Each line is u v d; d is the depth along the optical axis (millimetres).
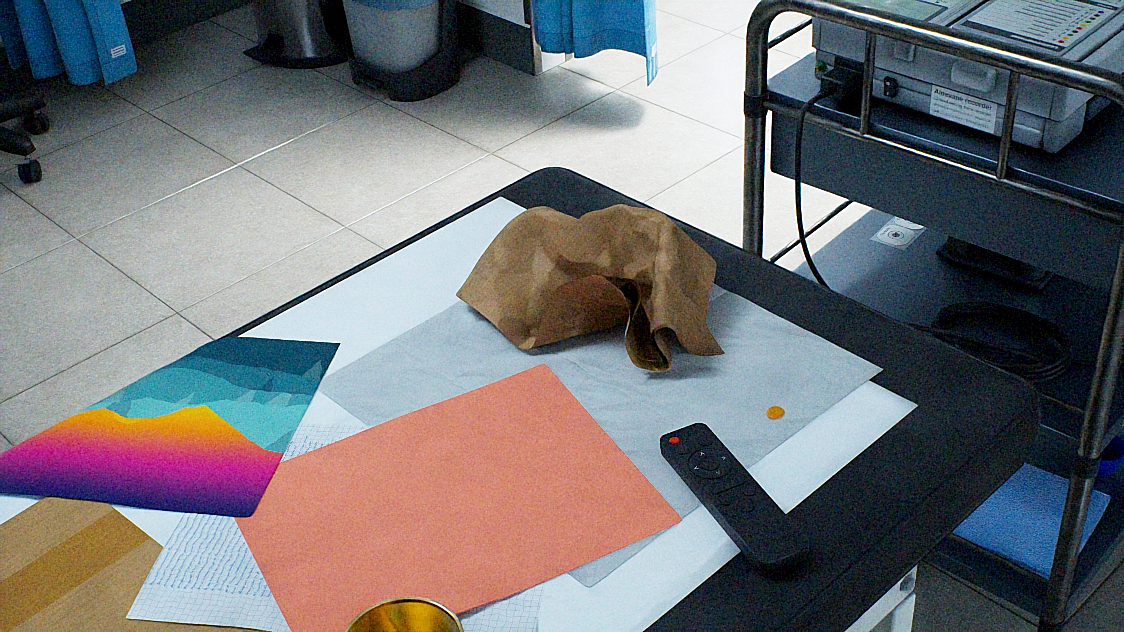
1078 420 1530
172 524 1018
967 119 1448
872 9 1410
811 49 3336
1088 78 1274
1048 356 1615
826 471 1021
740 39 3406
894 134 1477
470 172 2953
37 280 2713
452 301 1229
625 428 1073
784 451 1042
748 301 1198
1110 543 1729
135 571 975
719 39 3413
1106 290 1401
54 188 3010
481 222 1334
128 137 3184
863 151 1525
